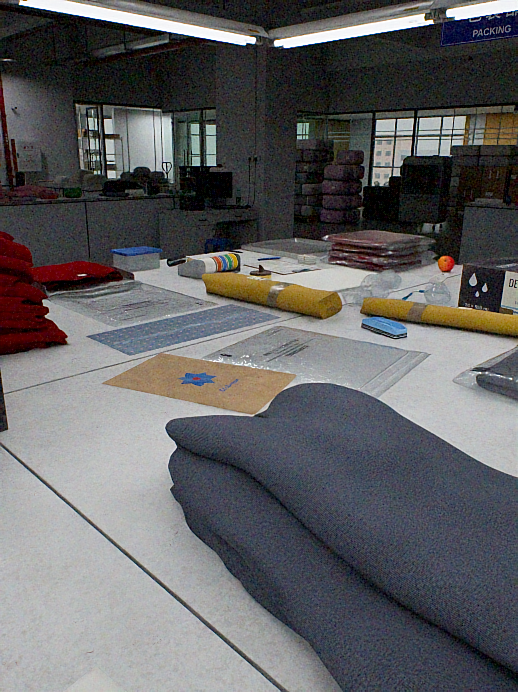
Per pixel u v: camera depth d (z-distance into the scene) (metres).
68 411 1.207
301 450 0.739
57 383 1.354
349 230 11.719
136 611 0.680
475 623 0.543
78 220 7.009
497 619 0.539
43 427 1.135
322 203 13.210
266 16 6.998
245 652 0.626
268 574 0.649
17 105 14.961
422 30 14.998
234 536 0.690
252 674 0.599
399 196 12.167
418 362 1.514
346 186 12.529
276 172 7.707
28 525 0.835
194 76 16.515
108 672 0.599
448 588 0.571
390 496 0.697
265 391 1.315
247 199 7.878
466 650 0.552
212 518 0.722
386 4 2.447
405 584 0.588
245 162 7.759
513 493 0.761
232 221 8.063
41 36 14.978
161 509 0.876
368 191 13.710
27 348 1.567
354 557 0.625
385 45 16.042
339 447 0.757
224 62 15.351
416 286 2.406
